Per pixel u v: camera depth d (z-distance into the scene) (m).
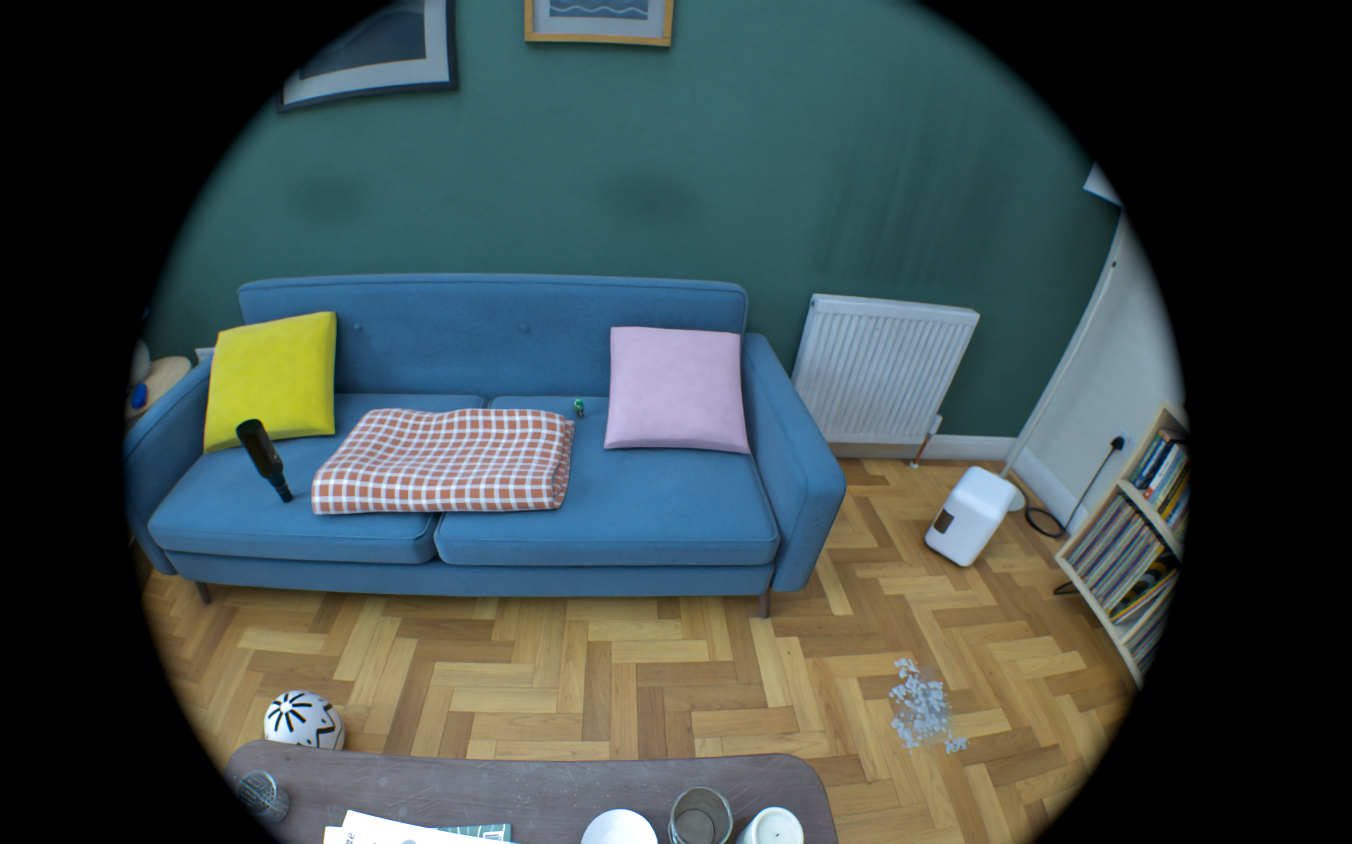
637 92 1.231
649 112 1.266
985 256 1.561
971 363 1.843
